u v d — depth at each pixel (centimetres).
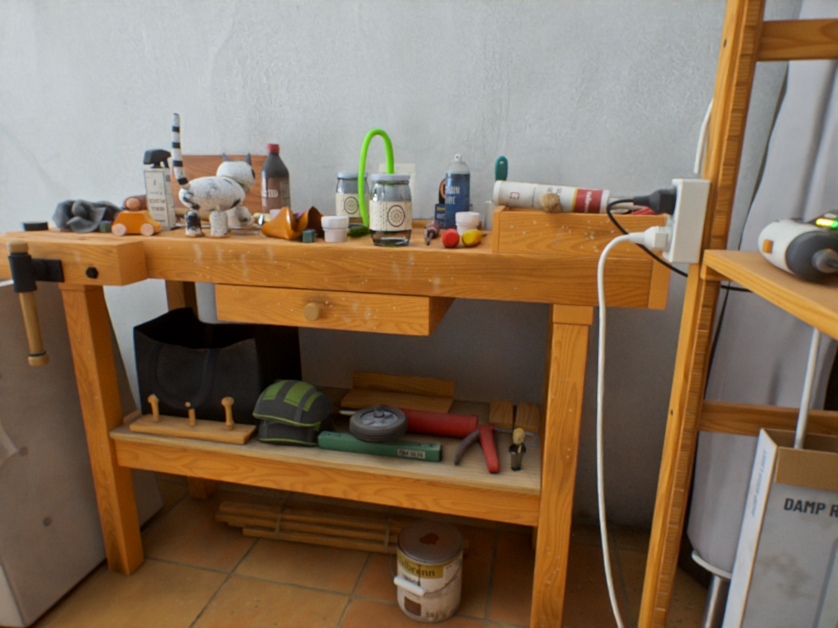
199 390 119.4
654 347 140.4
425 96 137.1
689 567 135.4
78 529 130.8
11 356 118.5
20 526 117.1
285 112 146.1
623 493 152.5
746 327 101.0
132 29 149.7
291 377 140.5
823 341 93.2
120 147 159.6
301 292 103.6
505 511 107.9
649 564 89.4
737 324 102.9
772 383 96.2
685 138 126.7
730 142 68.4
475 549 144.6
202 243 105.3
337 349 160.6
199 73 148.3
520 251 92.6
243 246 103.5
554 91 130.1
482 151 137.4
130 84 153.9
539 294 93.4
